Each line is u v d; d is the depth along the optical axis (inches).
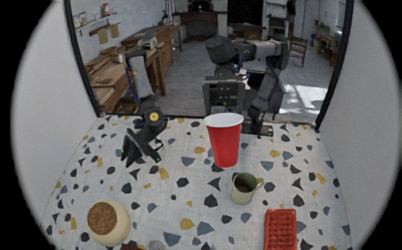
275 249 16.44
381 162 13.81
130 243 18.47
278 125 35.70
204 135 34.14
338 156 25.47
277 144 31.76
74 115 30.64
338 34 134.18
